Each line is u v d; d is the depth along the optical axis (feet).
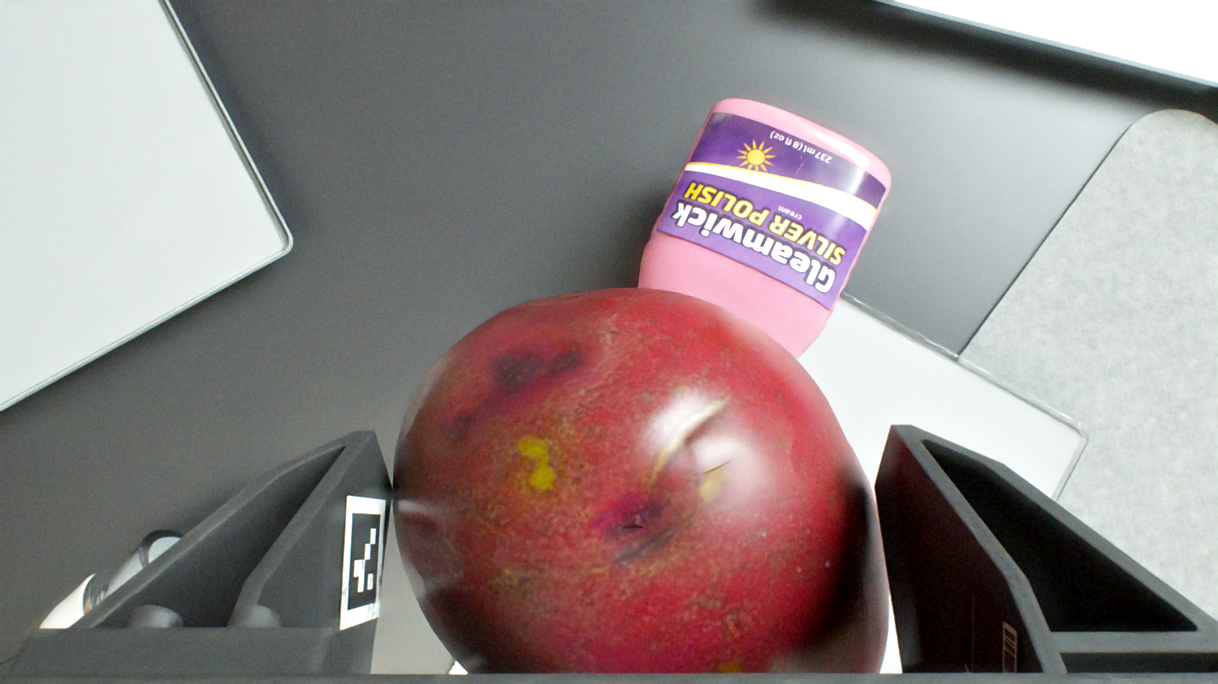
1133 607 0.318
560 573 0.346
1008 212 1.137
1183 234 1.119
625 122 1.165
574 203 1.155
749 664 0.363
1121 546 1.077
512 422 0.372
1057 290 1.115
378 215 1.161
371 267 1.153
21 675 0.185
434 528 0.375
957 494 0.332
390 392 1.133
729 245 0.929
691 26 1.178
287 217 1.164
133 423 1.138
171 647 0.201
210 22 1.198
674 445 0.360
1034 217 1.135
